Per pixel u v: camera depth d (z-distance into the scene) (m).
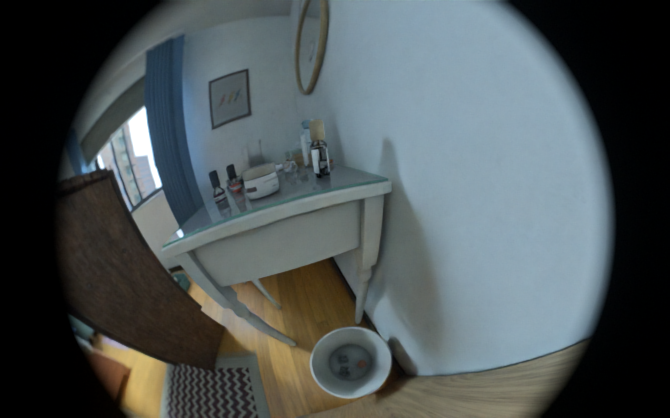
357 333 0.402
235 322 0.590
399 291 0.303
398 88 0.129
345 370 0.383
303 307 0.734
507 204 0.060
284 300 0.777
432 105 0.101
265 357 0.434
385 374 0.221
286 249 0.230
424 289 0.215
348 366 0.411
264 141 0.869
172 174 0.487
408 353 0.277
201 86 0.342
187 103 0.356
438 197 0.156
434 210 0.169
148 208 0.491
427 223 0.189
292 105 0.794
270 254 0.222
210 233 0.143
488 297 0.083
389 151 0.219
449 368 0.114
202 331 0.349
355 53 0.141
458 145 0.098
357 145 0.309
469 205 0.111
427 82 0.084
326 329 0.606
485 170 0.077
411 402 0.085
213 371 0.253
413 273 0.244
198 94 0.371
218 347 0.397
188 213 0.693
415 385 0.147
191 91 0.315
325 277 0.931
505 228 0.066
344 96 0.264
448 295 0.157
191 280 0.828
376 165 0.271
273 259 0.230
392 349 0.388
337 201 0.200
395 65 0.102
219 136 0.674
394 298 0.331
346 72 0.204
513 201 0.052
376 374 0.274
